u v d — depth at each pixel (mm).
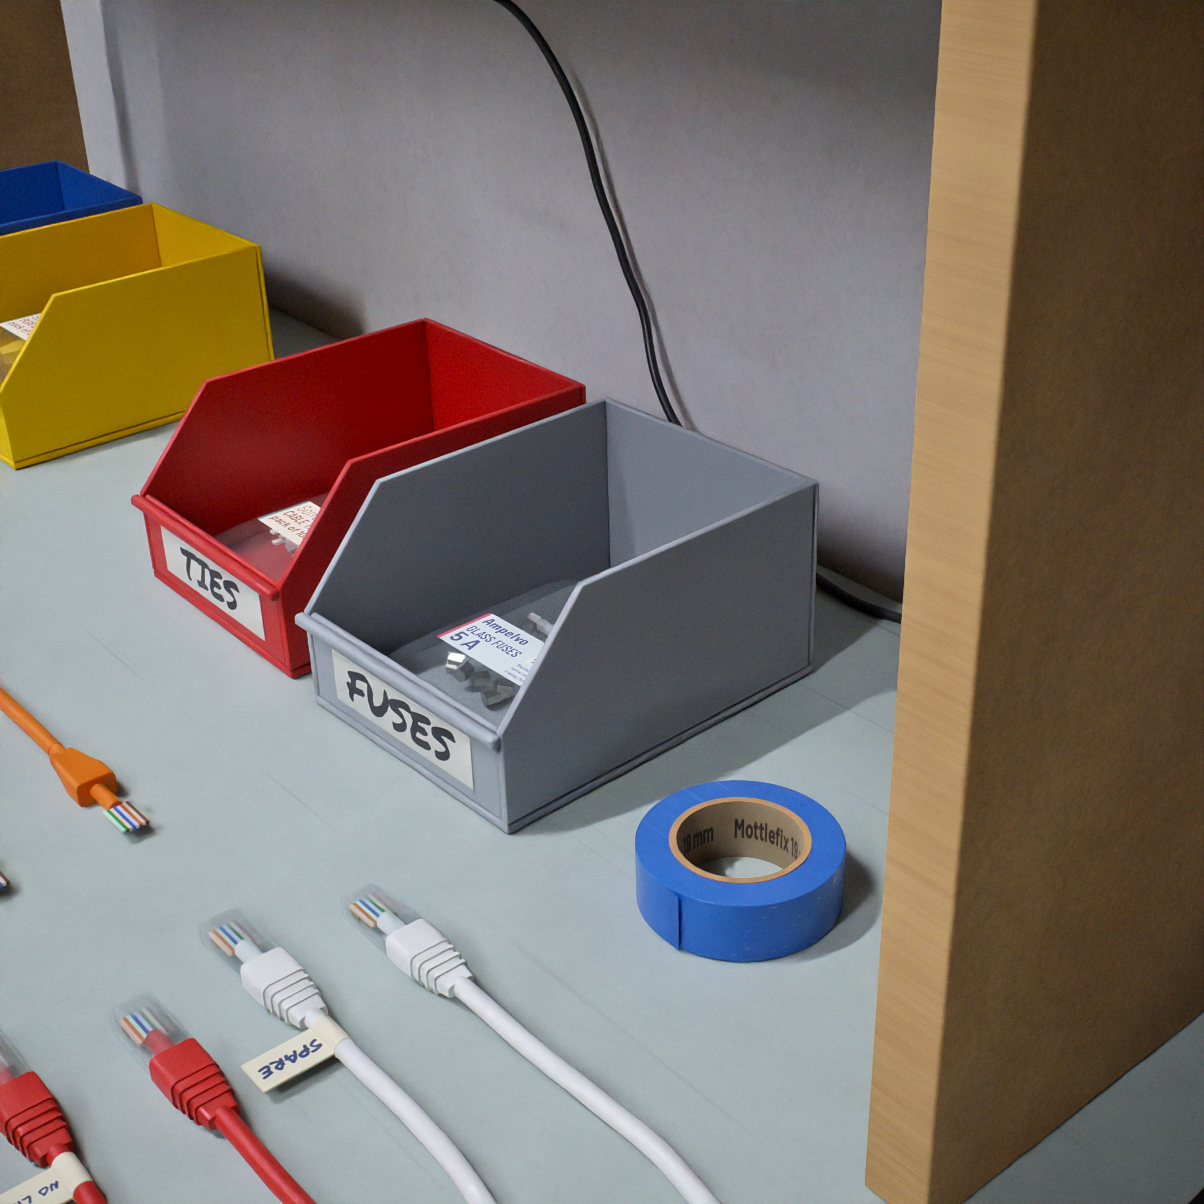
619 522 615
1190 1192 374
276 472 656
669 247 649
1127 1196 374
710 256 632
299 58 811
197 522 641
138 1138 396
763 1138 391
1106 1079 399
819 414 615
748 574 526
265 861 487
